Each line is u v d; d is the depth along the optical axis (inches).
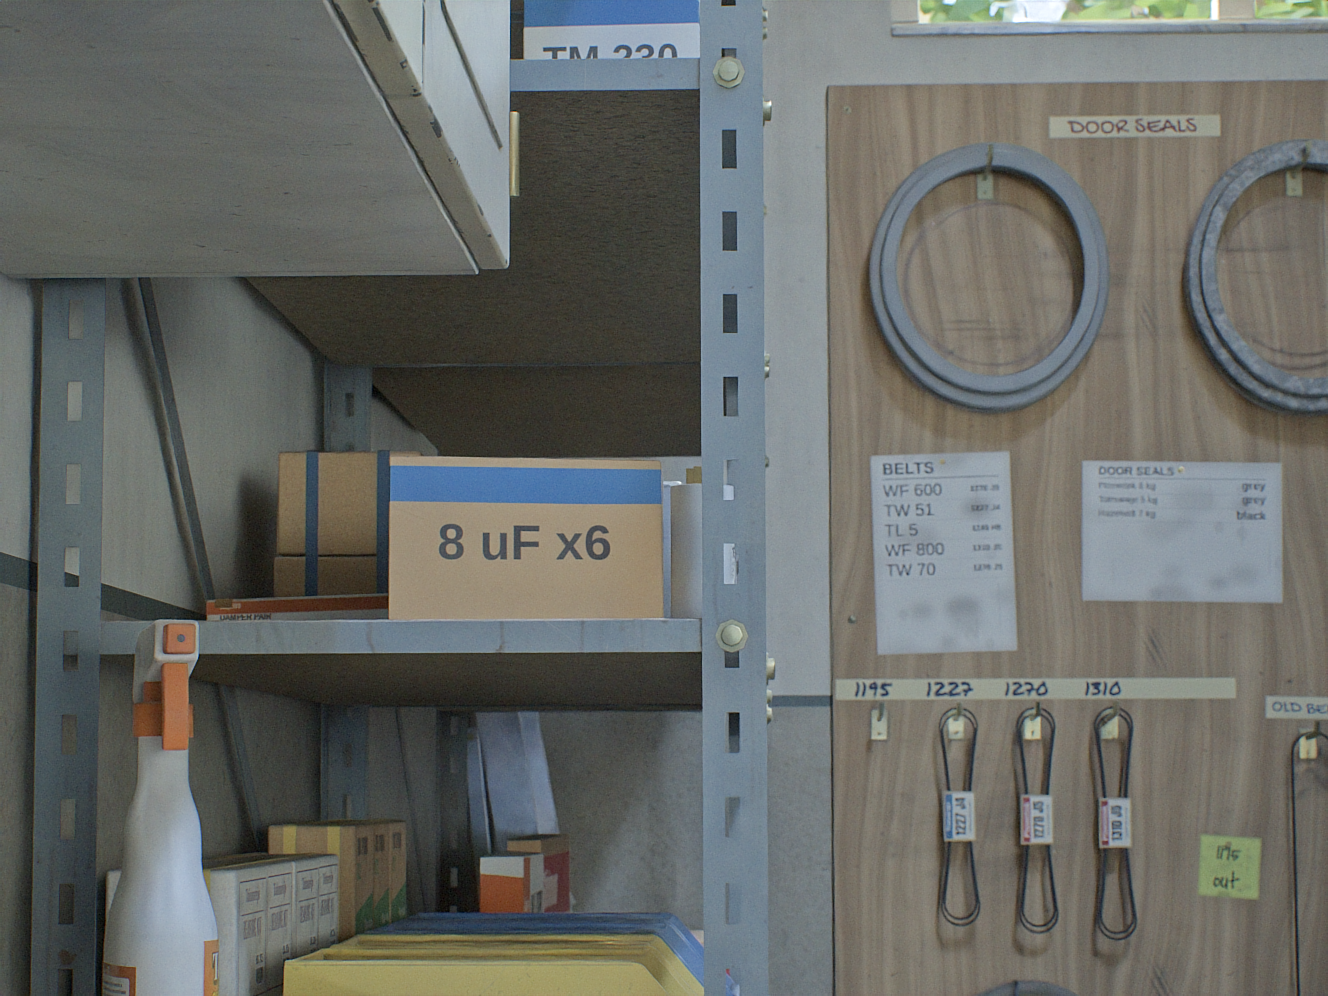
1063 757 177.51
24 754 71.64
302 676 87.76
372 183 59.28
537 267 96.93
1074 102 181.37
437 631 70.74
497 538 73.00
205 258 67.62
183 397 91.53
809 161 182.48
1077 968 176.26
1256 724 177.29
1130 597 178.27
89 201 61.02
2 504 69.72
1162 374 179.54
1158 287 180.07
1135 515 178.74
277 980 79.19
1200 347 179.62
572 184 83.60
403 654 73.46
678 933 91.89
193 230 64.23
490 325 109.07
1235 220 180.30
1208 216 177.09
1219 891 176.38
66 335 71.68
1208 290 175.81
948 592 178.70
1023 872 174.64
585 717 179.64
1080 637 178.17
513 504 73.09
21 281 71.64
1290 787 176.85
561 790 179.26
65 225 63.62
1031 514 179.00
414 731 151.08
